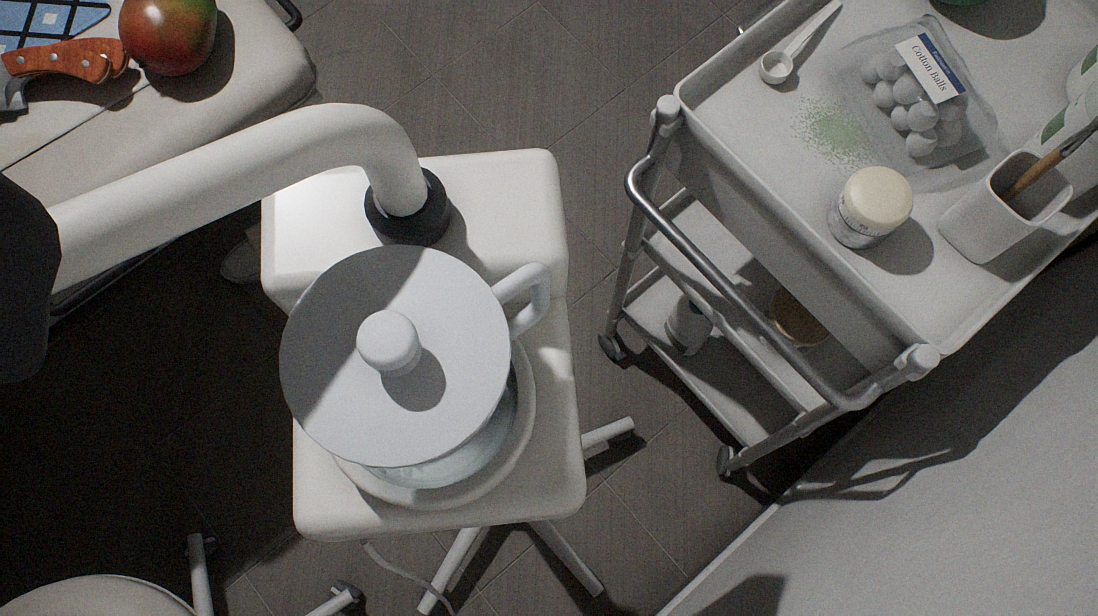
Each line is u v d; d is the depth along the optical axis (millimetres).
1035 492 565
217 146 348
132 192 325
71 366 1532
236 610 1403
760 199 767
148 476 1471
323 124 370
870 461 1113
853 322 789
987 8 843
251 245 1584
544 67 1747
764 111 802
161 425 1500
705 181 843
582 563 1354
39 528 1441
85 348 1543
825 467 1369
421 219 481
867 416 1443
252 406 1513
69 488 1463
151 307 1570
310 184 518
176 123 905
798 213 769
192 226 344
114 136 898
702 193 867
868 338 786
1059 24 838
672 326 1329
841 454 1357
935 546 626
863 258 755
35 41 929
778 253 819
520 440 500
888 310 716
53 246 136
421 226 483
